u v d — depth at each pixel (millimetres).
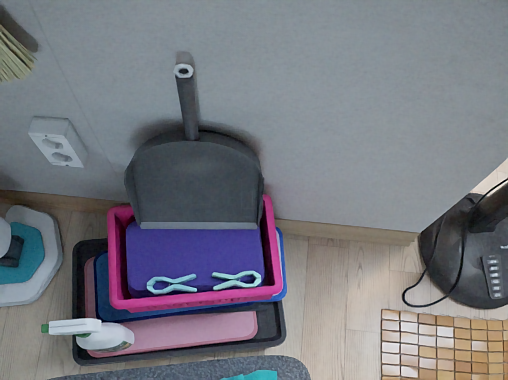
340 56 557
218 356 1081
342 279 1138
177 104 697
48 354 1078
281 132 741
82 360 1002
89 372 1068
